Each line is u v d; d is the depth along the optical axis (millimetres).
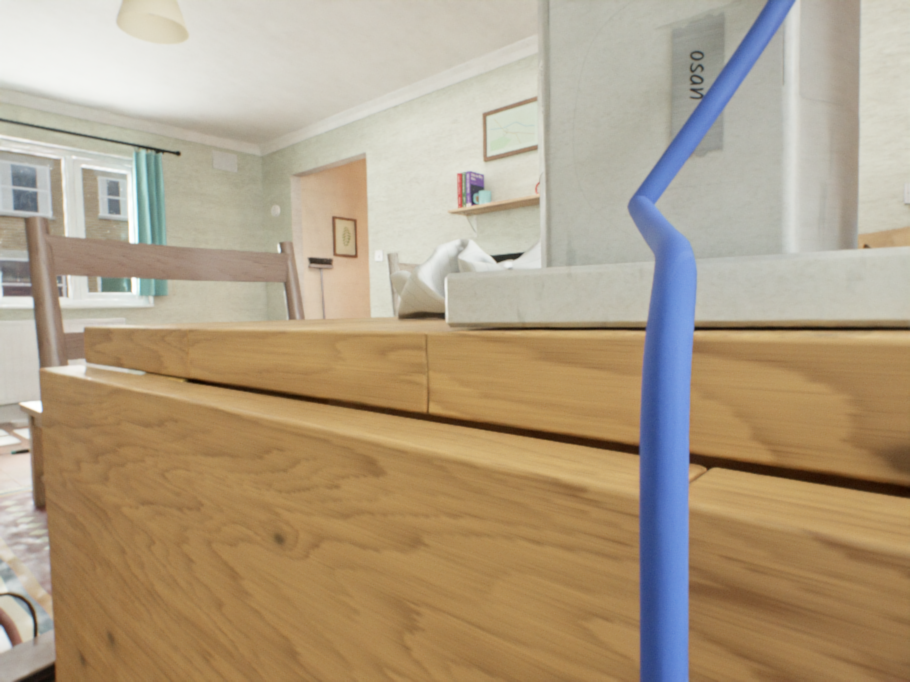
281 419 172
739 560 87
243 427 187
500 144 3675
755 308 123
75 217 4506
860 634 77
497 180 3723
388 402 178
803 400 102
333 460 155
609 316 140
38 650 936
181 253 856
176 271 850
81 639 326
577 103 152
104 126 4581
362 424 160
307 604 167
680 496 63
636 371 123
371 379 182
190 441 215
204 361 261
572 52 152
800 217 137
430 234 4150
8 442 3376
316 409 187
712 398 113
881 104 2382
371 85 4109
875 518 83
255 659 190
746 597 86
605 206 150
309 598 166
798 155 134
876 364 95
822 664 80
